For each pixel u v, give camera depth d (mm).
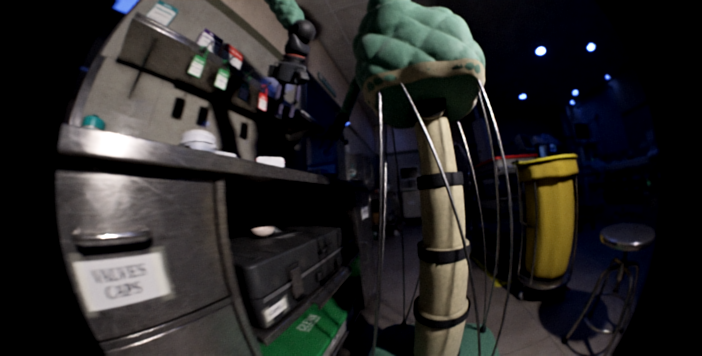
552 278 529
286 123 1097
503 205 1127
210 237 223
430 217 410
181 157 163
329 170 5546
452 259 362
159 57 247
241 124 829
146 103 300
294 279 388
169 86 386
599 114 1352
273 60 1057
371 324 864
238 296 240
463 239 285
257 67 909
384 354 461
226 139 733
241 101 733
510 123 3978
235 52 568
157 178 143
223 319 198
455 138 4509
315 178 534
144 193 121
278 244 477
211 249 220
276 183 449
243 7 653
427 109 397
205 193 225
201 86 515
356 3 1319
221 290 216
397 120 522
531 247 701
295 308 384
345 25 1657
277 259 361
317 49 1810
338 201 962
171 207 162
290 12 307
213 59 405
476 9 1152
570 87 1784
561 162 513
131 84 204
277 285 342
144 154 108
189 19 342
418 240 2714
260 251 397
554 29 773
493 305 757
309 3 1244
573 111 2432
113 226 67
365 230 1078
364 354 617
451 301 357
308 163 5786
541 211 639
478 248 1640
